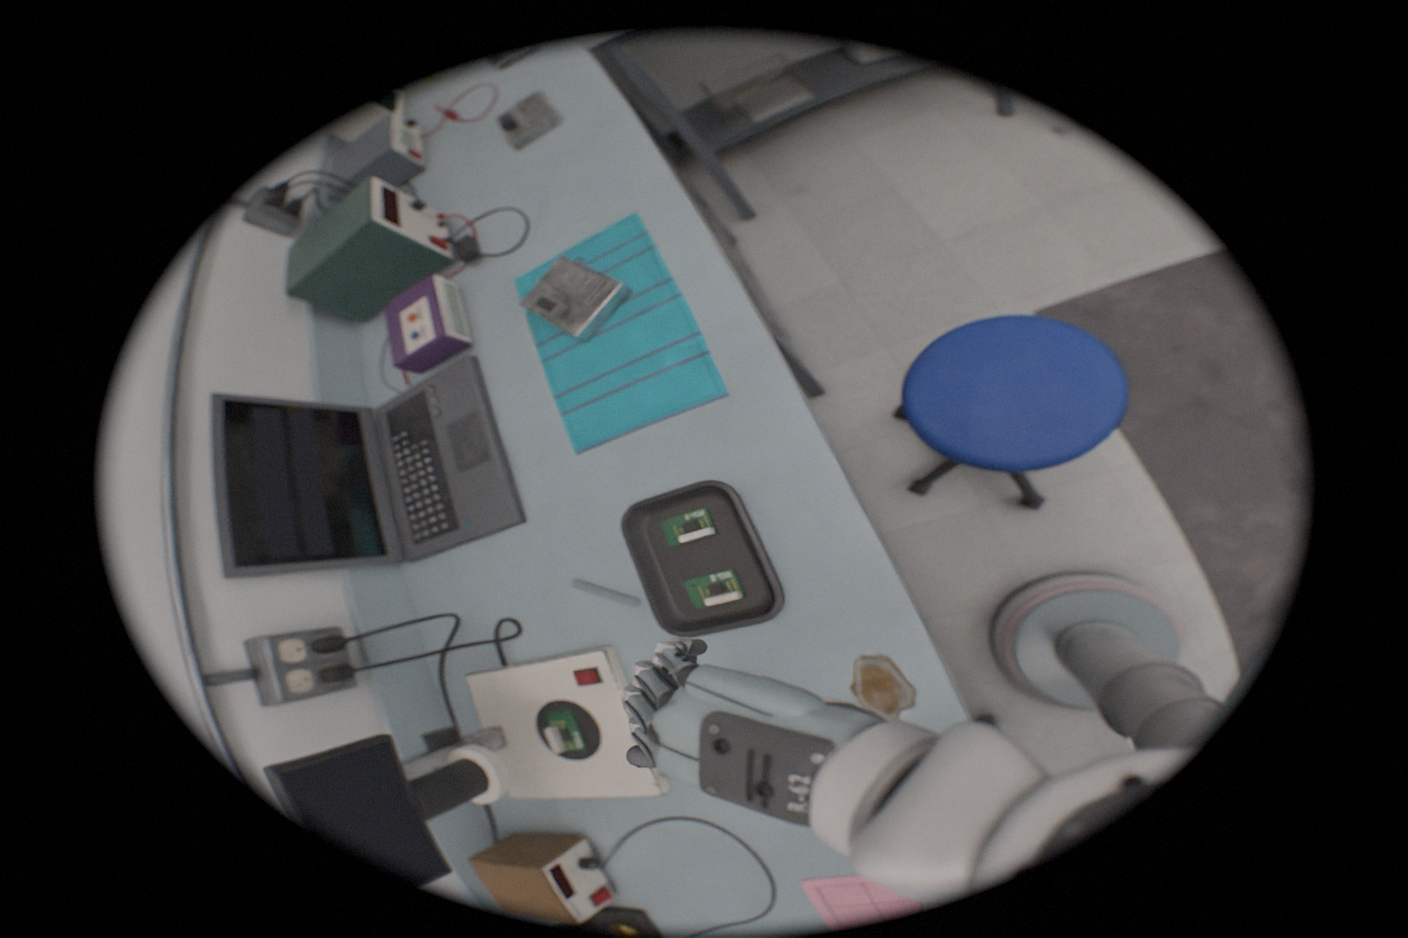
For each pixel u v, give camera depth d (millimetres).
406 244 722
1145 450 1106
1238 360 1025
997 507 1233
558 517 650
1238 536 998
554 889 486
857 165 1482
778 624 518
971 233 1323
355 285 775
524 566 663
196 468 583
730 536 548
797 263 1528
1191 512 1049
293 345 791
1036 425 735
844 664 487
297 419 703
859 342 1423
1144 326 1125
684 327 606
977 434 769
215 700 475
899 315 1385
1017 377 753
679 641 191
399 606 726
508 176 789
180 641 467
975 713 1188
